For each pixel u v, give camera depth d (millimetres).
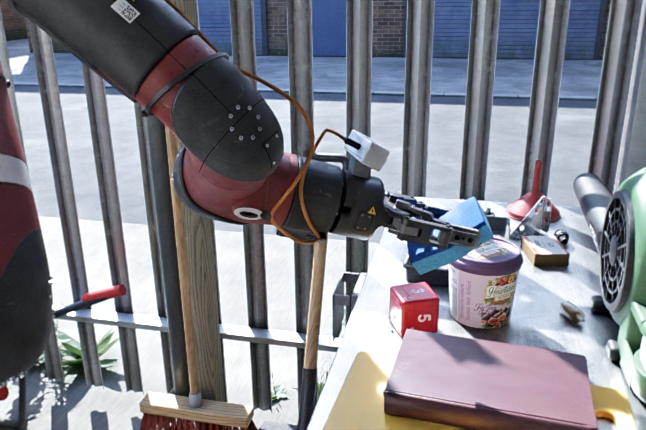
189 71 528
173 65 528
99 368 2164
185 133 540
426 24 1541
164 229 1710
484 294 937
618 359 870
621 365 853
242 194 619
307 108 1682
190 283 1748
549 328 963
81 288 2056
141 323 1974
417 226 678
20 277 574
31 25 1782
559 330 957
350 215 695
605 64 1475
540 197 1404
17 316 562
